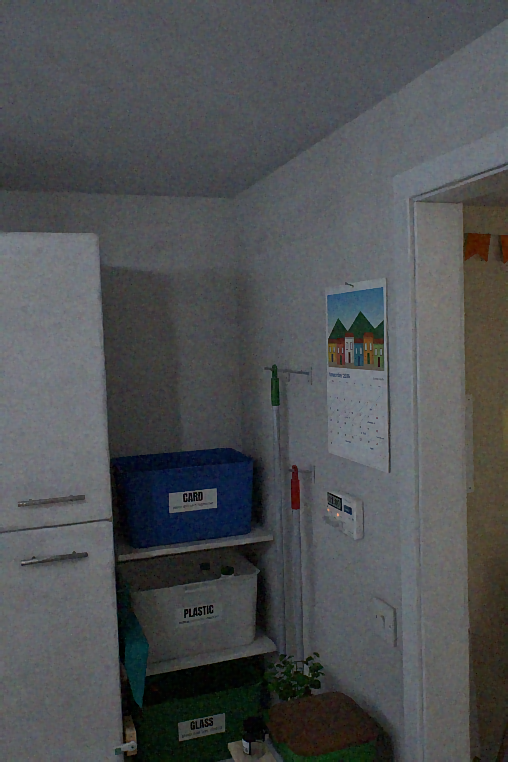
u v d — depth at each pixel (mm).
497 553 2890
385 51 1198
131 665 1806
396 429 1472
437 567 1417
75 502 1726
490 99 1134
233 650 2189
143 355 2359
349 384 1653
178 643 2140
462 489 1427
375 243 1513
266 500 2275
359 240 1580
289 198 1953
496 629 2910
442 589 1424
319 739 1459
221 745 2205
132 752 1808
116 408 2339
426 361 1383
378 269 1507
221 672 2482
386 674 1573
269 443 2218
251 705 2223
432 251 1374
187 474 2090
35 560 1672
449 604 1432
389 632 1530
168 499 2102
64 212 2250
